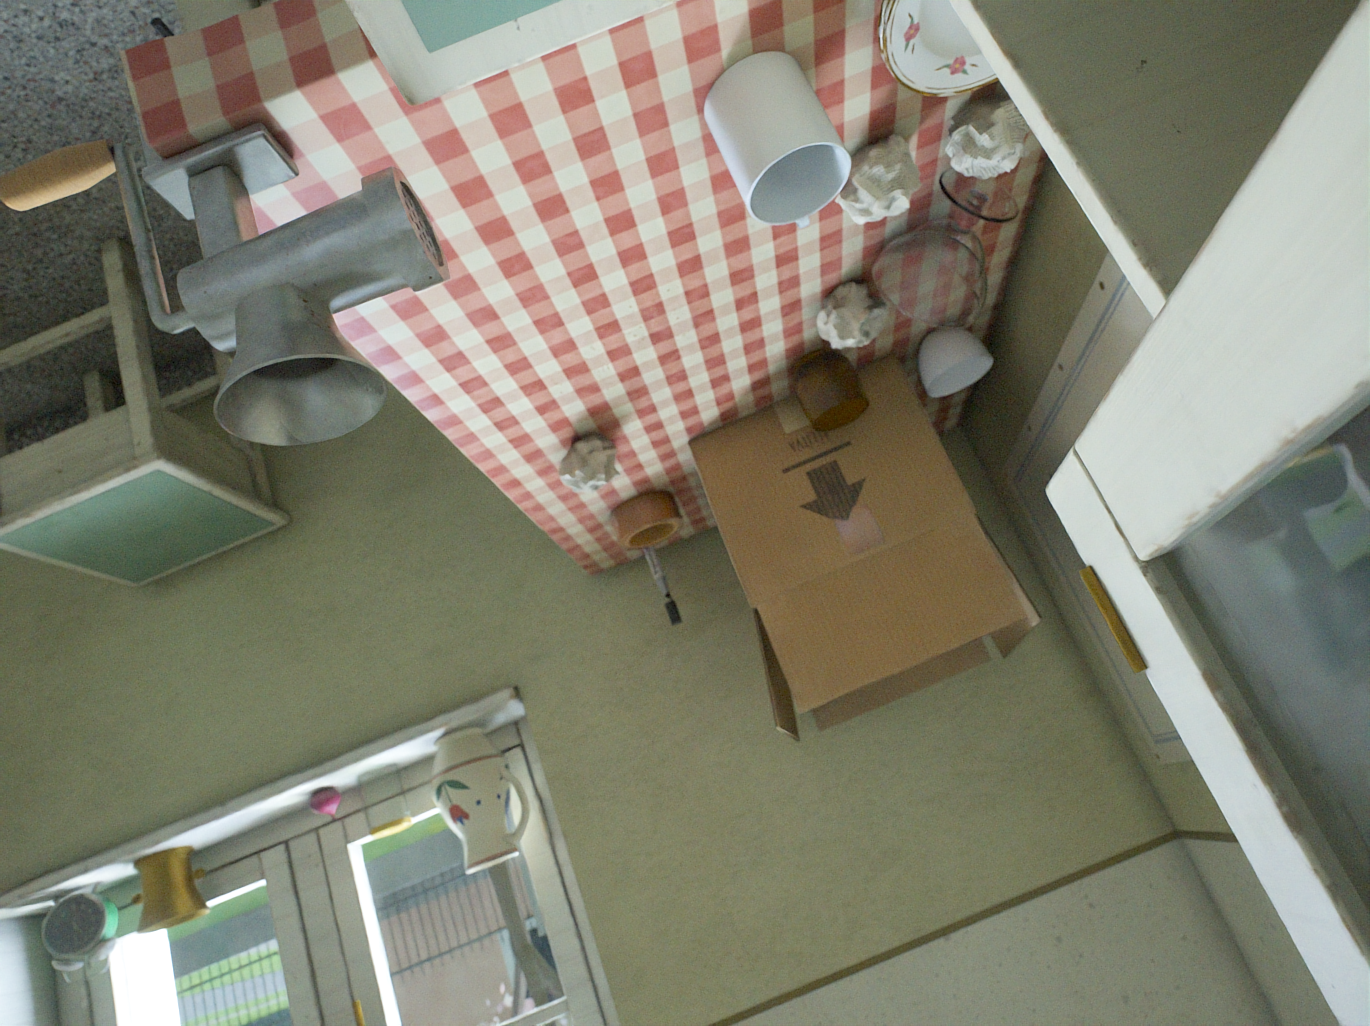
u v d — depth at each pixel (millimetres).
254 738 1620
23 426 1882
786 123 660
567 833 1507
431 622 1652
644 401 1104
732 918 1438
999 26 447
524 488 1195
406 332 823
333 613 1679
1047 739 1469
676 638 1592
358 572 1700
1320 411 203
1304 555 353
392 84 595
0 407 1525
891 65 707
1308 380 202
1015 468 1448
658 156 743
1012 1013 1353
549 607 1636
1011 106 797
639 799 1512
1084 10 445
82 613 1737
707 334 1020
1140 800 1425
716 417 1217
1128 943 1365
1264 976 1289
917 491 1172
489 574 1669
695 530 1591
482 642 1629
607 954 1441
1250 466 236
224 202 572
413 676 1624
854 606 1136
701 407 1175
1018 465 1429
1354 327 183
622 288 885
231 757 1614
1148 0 442
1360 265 175
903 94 786
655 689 1567
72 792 1626
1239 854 1207
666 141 732
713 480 1224
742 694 1548
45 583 1767
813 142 655
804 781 1491
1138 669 353
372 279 550
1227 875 1275
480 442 1046
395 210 531
